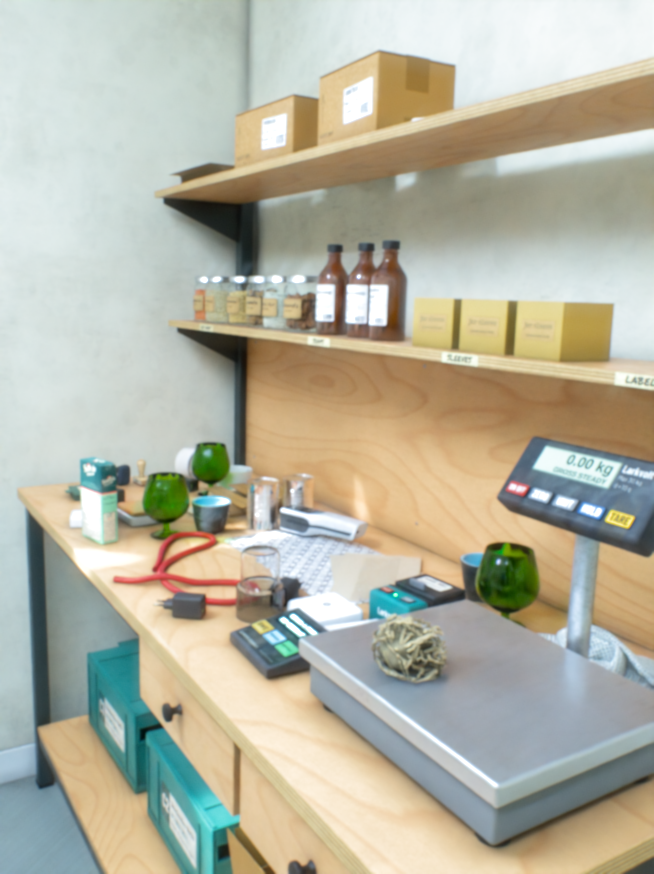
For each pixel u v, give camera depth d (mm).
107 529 1717
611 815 857
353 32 1914
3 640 2282
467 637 1081
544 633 1325
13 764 2345
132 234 2284
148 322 2352
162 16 2226
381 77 1394
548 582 1450
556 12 1392
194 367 2451
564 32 1380
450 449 1658
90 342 2272
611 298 1337
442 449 1680
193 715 1204
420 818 844
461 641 1068
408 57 1412
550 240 1440
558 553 1425
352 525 1722
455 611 1170
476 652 1036
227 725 1039
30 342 2187
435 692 928
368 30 1862
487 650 1043
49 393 2236
